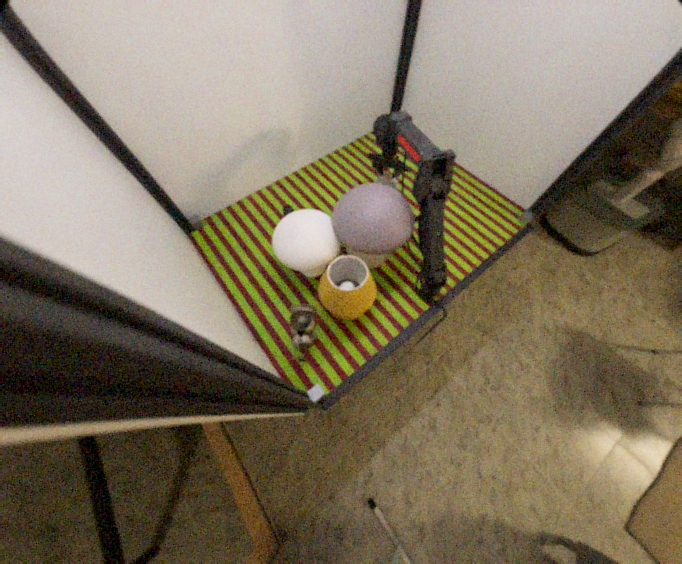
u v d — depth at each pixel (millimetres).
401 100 1228
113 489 645
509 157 1007
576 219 1835
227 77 764
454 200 1094
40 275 83
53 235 187
